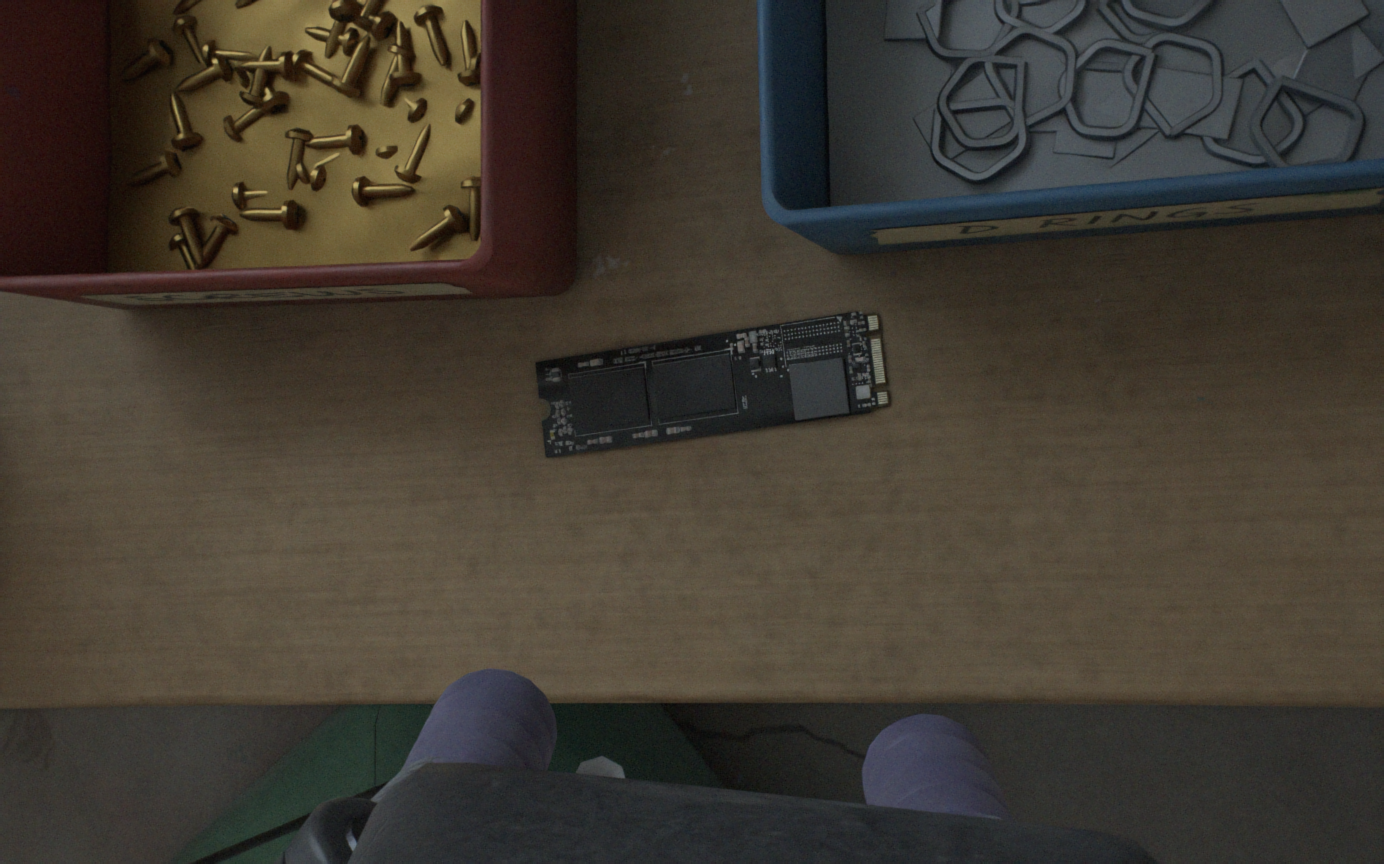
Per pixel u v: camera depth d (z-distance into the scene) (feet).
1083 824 4.000
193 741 4.788
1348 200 1.015
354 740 3.956
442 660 1.289
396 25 1.291
